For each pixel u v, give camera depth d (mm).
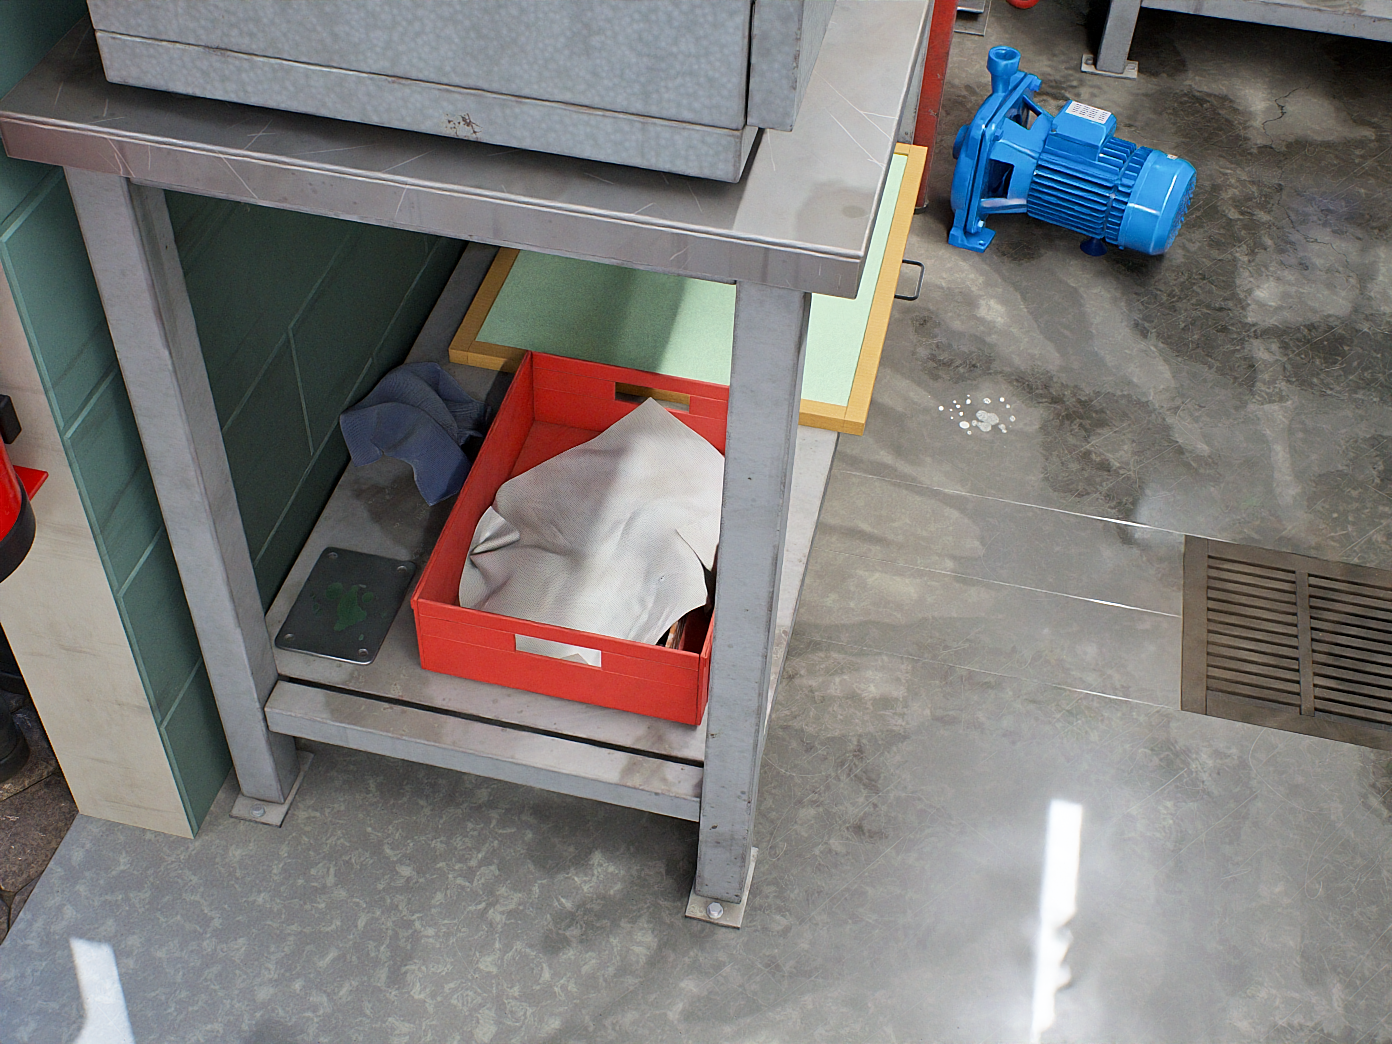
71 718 1656
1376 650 2030
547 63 1045
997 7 3113
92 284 1347
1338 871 1802
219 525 1495
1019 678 1976
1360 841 1830
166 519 1489
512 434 1885
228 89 1115
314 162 1113
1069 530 2152
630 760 1655
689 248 1093
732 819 1626
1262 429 2305
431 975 1675
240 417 1684
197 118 1144
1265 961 1721
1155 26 3085
